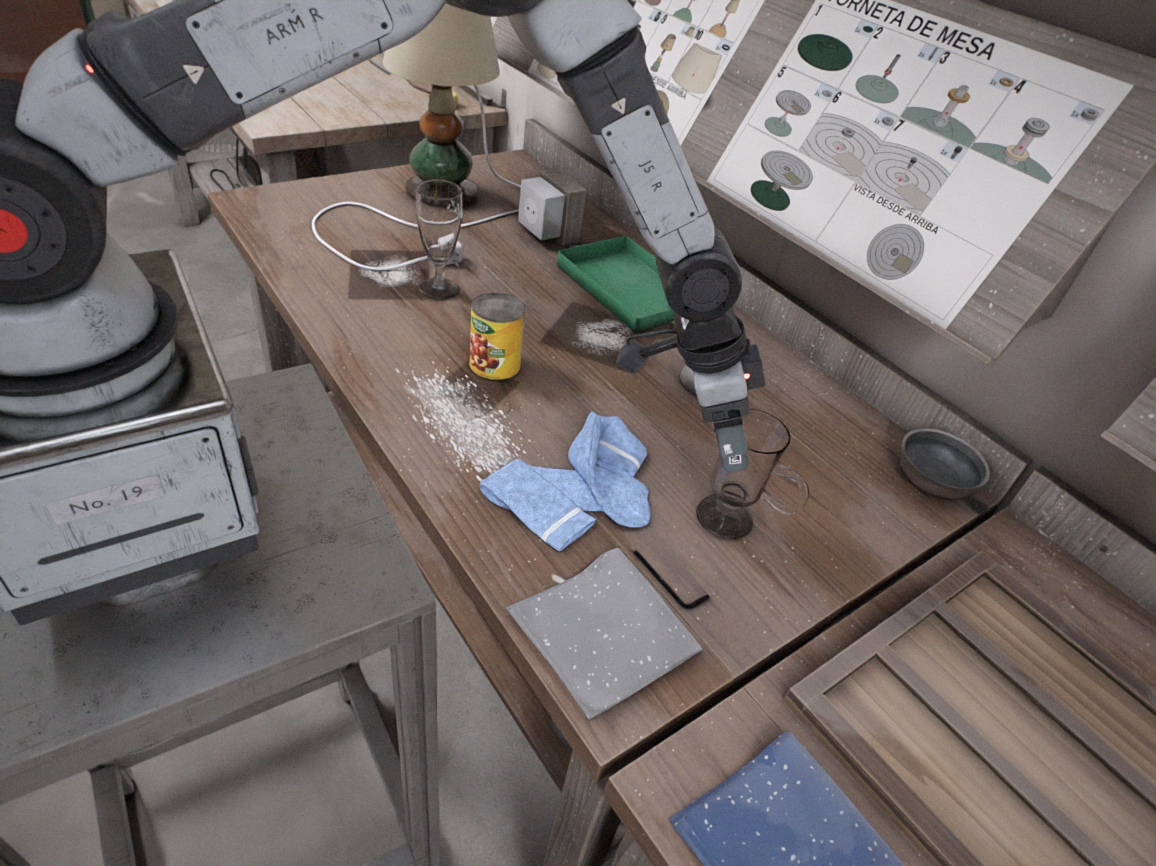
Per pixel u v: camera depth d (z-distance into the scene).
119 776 1.250
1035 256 0.805
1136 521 0.913
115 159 0.472
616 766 0.712
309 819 1.346
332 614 0.717
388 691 1.549
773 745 0.698
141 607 0.695
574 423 1.034
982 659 0.814
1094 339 0.889
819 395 1.160
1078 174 0.783
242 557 0.752
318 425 0.908
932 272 0.874
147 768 1.373
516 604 0.800
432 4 0.487
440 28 1.226
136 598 0.695
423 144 1.421
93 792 1.204
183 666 0.658
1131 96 0.756
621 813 0.677
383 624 0.723
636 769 0.684
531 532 0.879
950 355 1.049
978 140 0.851
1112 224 0.836
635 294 1.308
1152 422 0.726
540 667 0.749
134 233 2.735
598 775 0.695
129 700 0.629
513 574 0.830
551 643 0.763
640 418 1.061
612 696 0.724
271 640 0.688
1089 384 0.910
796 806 0.668
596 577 0.830
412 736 0.903
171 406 0.560
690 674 0.765
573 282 1.317
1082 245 0.776
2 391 0.506
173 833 1.299
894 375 1.109
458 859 1.330
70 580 0.600
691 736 0.715
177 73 0.460
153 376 0.575
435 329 1.157
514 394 1.064
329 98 1.687
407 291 1.226
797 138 1.002
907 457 1.004
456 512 0.886
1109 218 0.762
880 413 1.146
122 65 0.446
